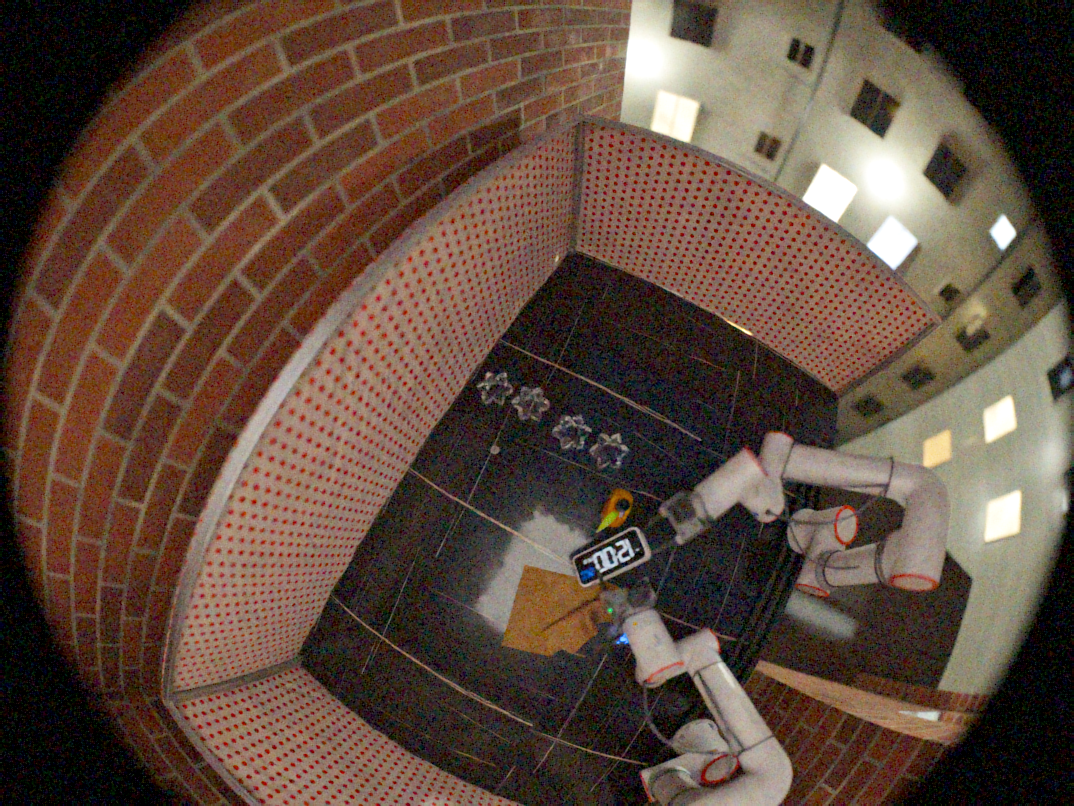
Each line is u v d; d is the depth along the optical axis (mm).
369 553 884
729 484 565
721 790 222
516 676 749
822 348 935
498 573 866
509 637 793
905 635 1057
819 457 528
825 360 966
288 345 516
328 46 207
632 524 905
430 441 1009
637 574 693
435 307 734
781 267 812
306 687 638
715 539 873
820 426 982
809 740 356
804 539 762
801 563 800
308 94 253
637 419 1017
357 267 576
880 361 765
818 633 1265
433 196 637
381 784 419
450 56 385
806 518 784
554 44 535
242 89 160
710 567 843
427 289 673
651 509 918
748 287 963
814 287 778
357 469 738
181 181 177
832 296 752
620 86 930
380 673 739
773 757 235
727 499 569
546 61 572
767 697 646
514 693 728
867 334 744
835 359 926
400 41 287
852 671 1080
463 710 702
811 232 646
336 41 209
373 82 323
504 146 711
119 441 219
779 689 628
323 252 483
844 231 551
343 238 505
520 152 617
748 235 802
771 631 726
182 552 378
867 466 437
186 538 388
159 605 301
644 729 657
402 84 368
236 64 120
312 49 193
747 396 1034
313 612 761
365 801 324
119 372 200
